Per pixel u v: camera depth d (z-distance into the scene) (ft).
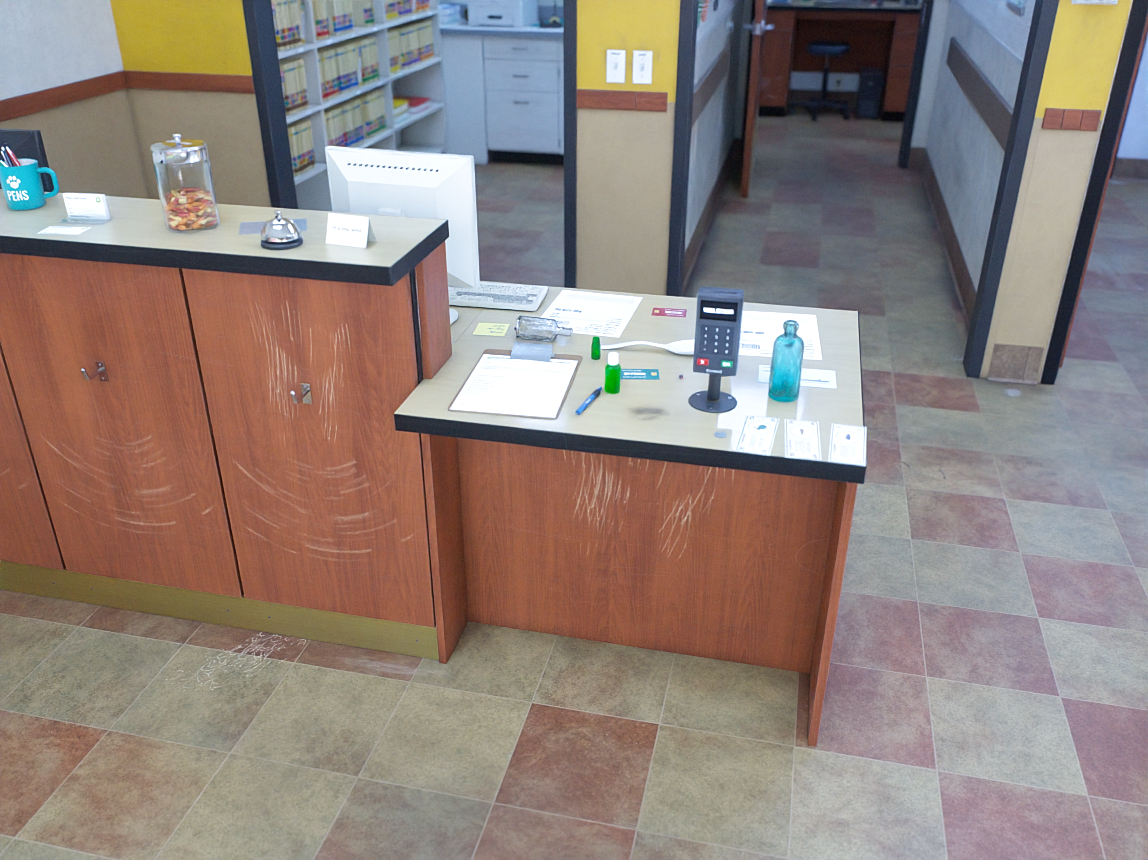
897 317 14.884
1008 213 11.994
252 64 13.285
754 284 16.143
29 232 6.737
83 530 8.387
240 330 7.104
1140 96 21.332
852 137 26.026
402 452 7.272
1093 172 11.578
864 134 26.357
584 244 13.429
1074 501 10.357
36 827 6.715
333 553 7.872
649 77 12.233
